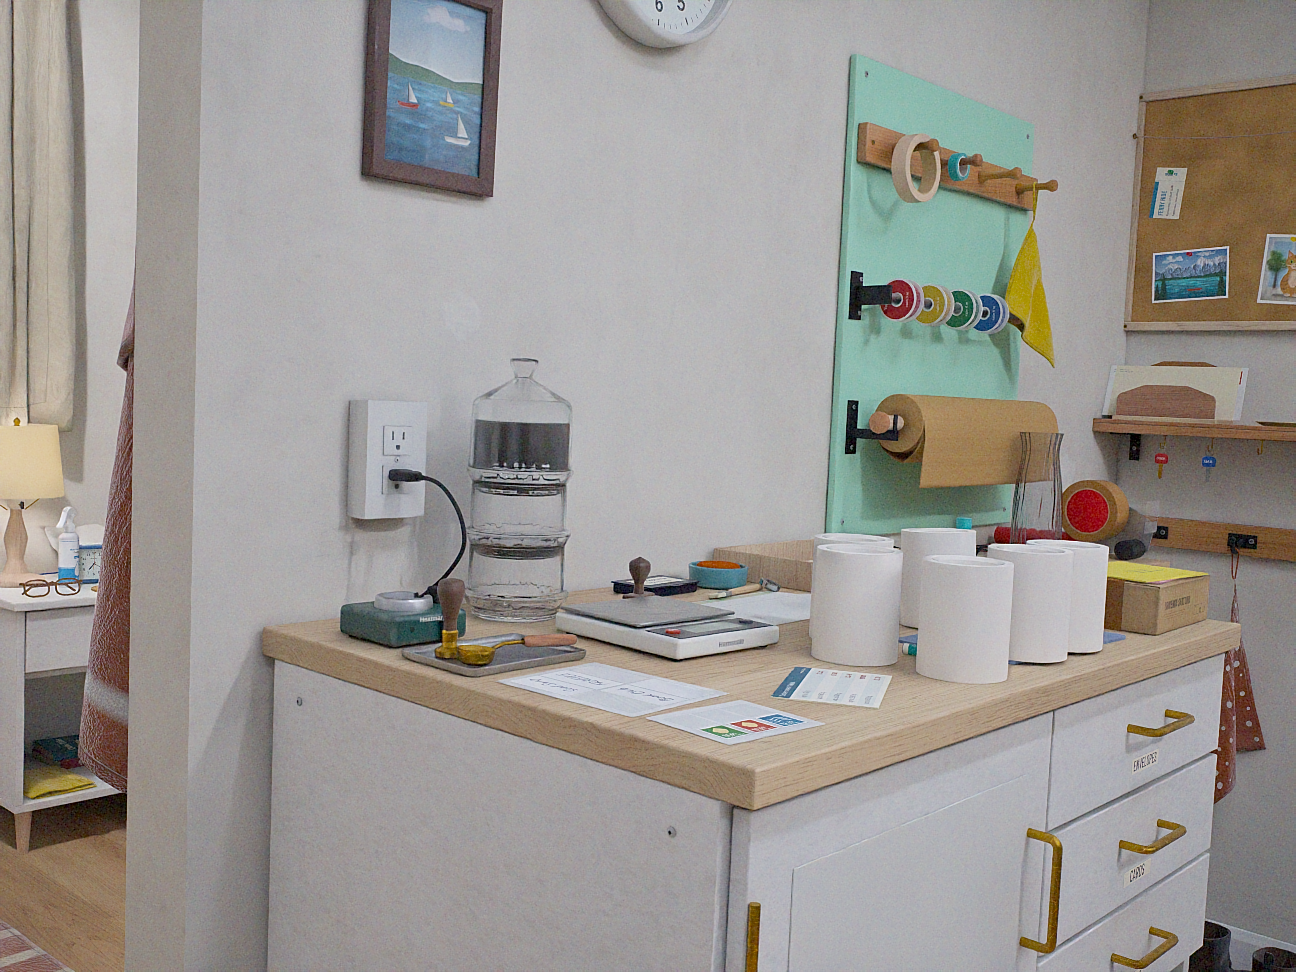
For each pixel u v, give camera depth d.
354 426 1.275
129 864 1.267
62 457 3.272
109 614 1.274
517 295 1.430
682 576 1.676
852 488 1.927
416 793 1.067
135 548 1.244
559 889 0.951
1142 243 2.612
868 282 1.915
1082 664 1.211
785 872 0.875
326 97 1.234
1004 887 1.118
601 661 1.130
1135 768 1.321
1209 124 2.518
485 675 1.053
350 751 1.130
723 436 1.715
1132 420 2.511
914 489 2.058
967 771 1.055
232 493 1.194
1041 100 2.299
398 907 1.087
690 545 1.683
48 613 2.877
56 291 3.136
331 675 1.145
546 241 1.456
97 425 3.331
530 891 0.973
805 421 1.849
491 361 1.410
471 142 1.355
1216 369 2.464
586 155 1.491
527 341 1.446
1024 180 2.209
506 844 0.990
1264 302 2.456
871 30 1.893
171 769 1.204
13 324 3.079
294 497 1.242
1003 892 1.118
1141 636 1.379
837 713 0.978
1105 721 1.255
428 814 1.056
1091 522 2.134
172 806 1.205
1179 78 2.568
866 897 0.951
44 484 3.000
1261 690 2.487
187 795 1.185
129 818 1.265
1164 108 2.576
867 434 1.887
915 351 2.027
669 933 0.877
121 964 2.380
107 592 1.276
